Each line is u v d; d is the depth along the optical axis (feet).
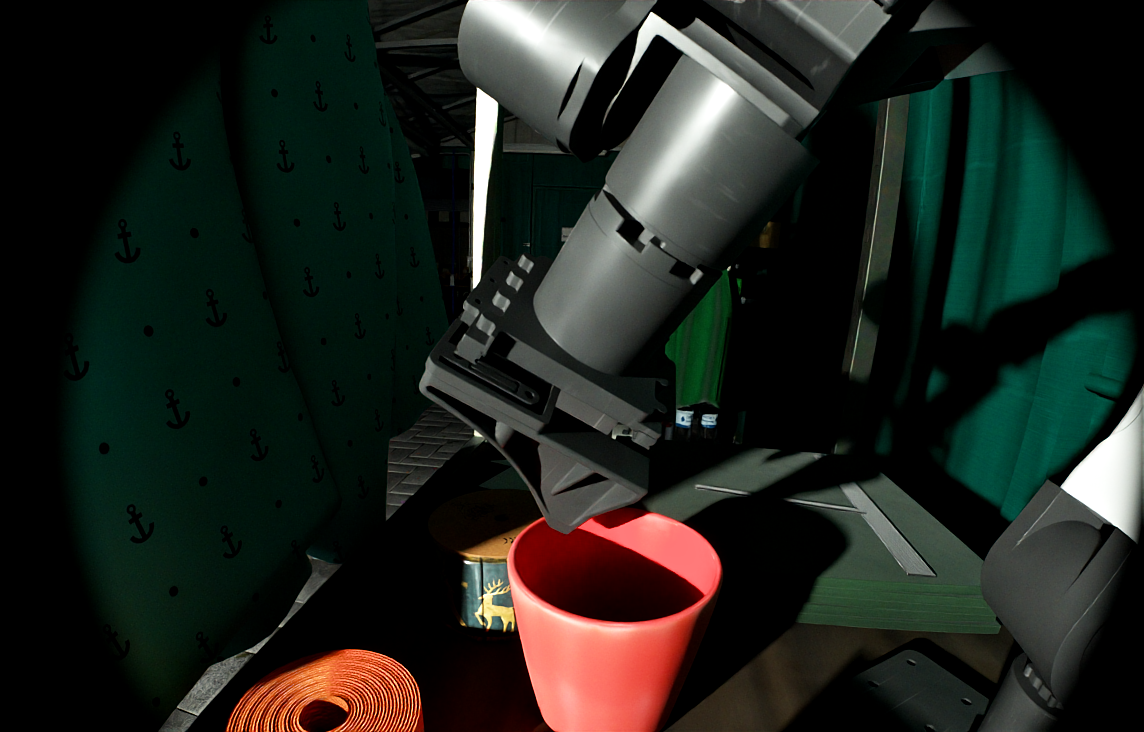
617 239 0.521
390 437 1.609
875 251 1.962
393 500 6.478
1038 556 0.580
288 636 0.936
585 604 0.961
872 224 1.950
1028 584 0.571
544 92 0.478
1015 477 2.329
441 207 31.604
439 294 1.772
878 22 0.350
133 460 0.660
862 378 2.114
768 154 0.437
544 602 0.651
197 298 0.773
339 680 0.720
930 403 3.665
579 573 0.943
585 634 0.624
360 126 1.176
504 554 0.929
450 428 9.738
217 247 0.810
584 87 0.460
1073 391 1.999
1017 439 2.670
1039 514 0.612
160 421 0.707
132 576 0.655
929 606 1.057
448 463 1.937
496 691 0.866
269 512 0.965
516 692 0.867
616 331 0.579
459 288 34.161
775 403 7.696
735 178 0.453
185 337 0.751
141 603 0.667
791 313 7.212
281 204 0.986
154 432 0.696
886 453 4.309
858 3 0.349
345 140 1.125
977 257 3.214
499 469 1.917
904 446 3.961
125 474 0.646
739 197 0.467
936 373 3.607
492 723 0.795
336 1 1.001
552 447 0.610
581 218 0.570
